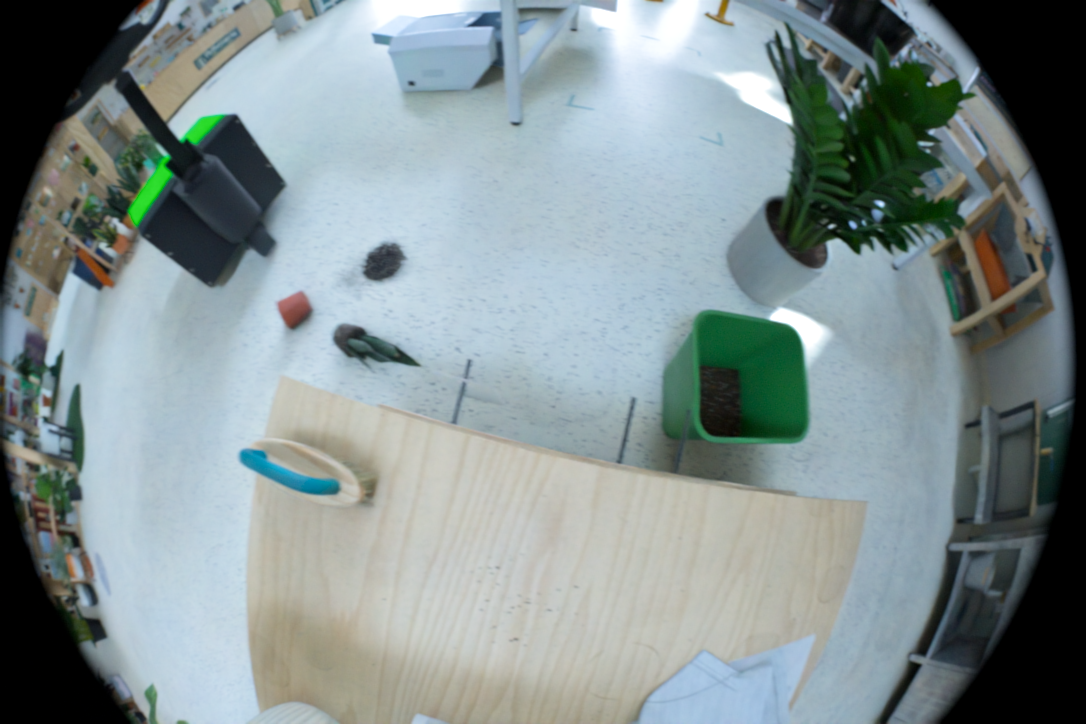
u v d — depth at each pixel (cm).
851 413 83.9
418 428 39.3
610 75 126.1
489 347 90.2
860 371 87.6
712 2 204.2
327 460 32.3
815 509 35.5
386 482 37.7
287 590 33.1
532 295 93.9
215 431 83.7
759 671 27.8
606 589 34.3
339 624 32.3
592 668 31.3
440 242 98.8
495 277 95.4
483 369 88.7
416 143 112.1
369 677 30.1
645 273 95.6
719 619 32.4
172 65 120.6
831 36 33.9
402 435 39.1
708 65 136.9
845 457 80.3
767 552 34.5
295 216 104.9
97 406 84.2
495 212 101.5
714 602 33.2
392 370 88.8
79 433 77.7
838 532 34.2
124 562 61.7
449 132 113.2
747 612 32.3
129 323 97.2
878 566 68.0
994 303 52.7
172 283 101.1
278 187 99.1
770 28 194.9
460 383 49.4
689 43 146.6
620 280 95.0
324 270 97.6
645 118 115.9
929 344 90.4
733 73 136.4
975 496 66.0
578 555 35.5
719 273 96.0
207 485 78.7
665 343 90.2
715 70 135.4
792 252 72.1
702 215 101.9
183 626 59.4
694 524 36.1
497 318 92.2
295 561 34.4
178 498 76.3
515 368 88.8
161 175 57.8
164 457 80.1
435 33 93.0
